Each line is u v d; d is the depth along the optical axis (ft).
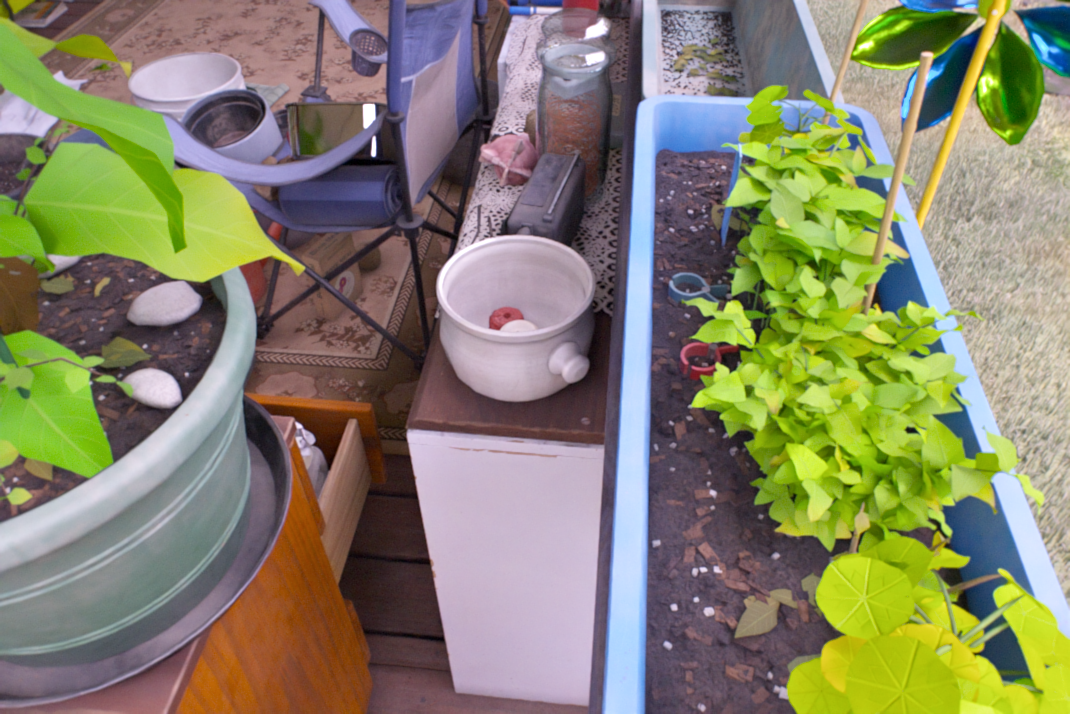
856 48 2.187
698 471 1.576
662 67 3.827
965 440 1.491
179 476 1.905
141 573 1.997
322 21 6.244
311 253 6.074
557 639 3.726
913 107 1.403
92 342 2.100
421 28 4.478
